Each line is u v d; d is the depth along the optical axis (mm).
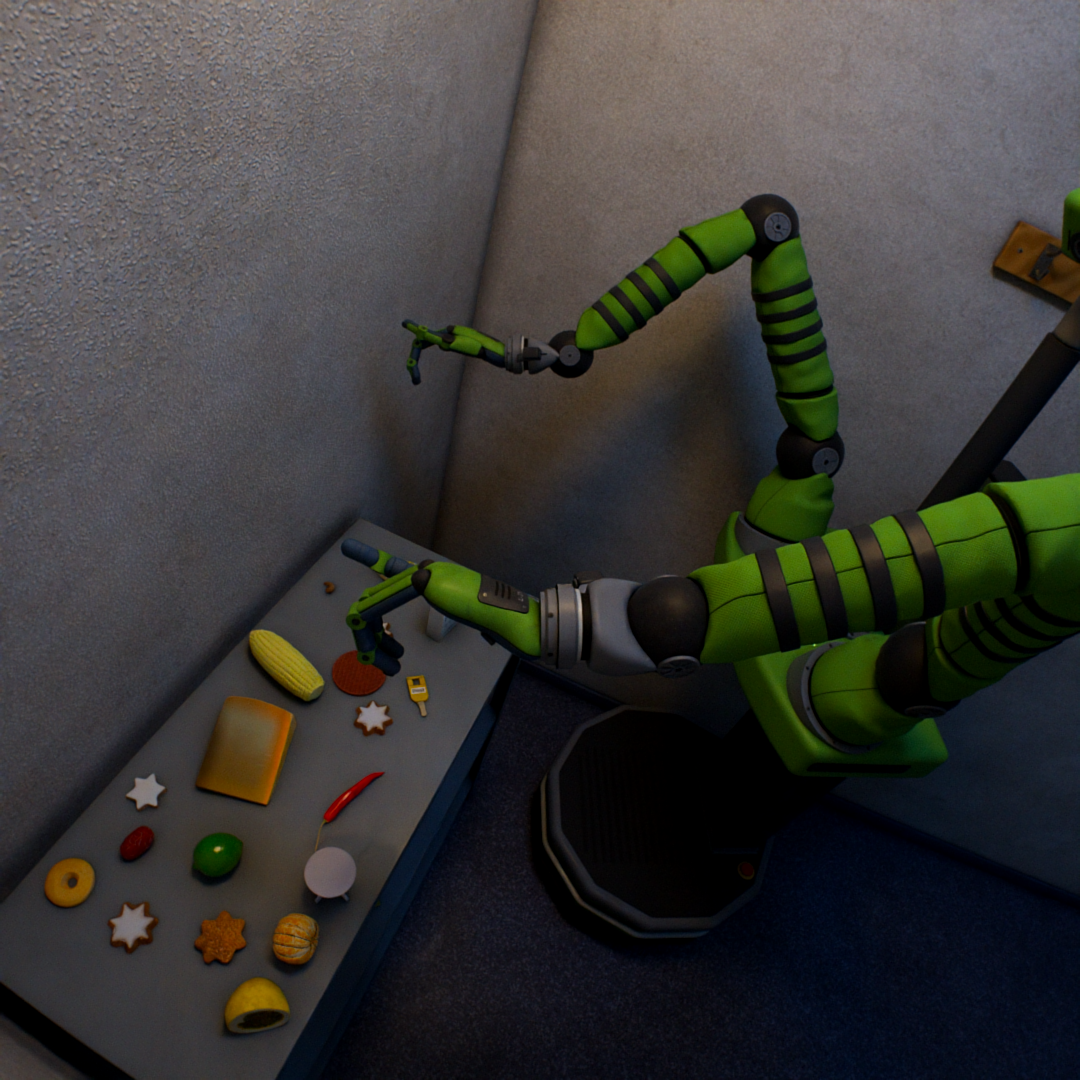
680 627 458
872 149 960
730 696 1855
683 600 467
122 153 466
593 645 462
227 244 632
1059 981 1665
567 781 1590
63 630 630
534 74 1076
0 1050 471
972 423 1159
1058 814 1662
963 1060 1459
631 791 1606
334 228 797
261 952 681
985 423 796
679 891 1437
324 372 938
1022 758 1591
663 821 1564
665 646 461
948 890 1839
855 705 816
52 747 673
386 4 668
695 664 470
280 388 847
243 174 605
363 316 972
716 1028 1437
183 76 482
